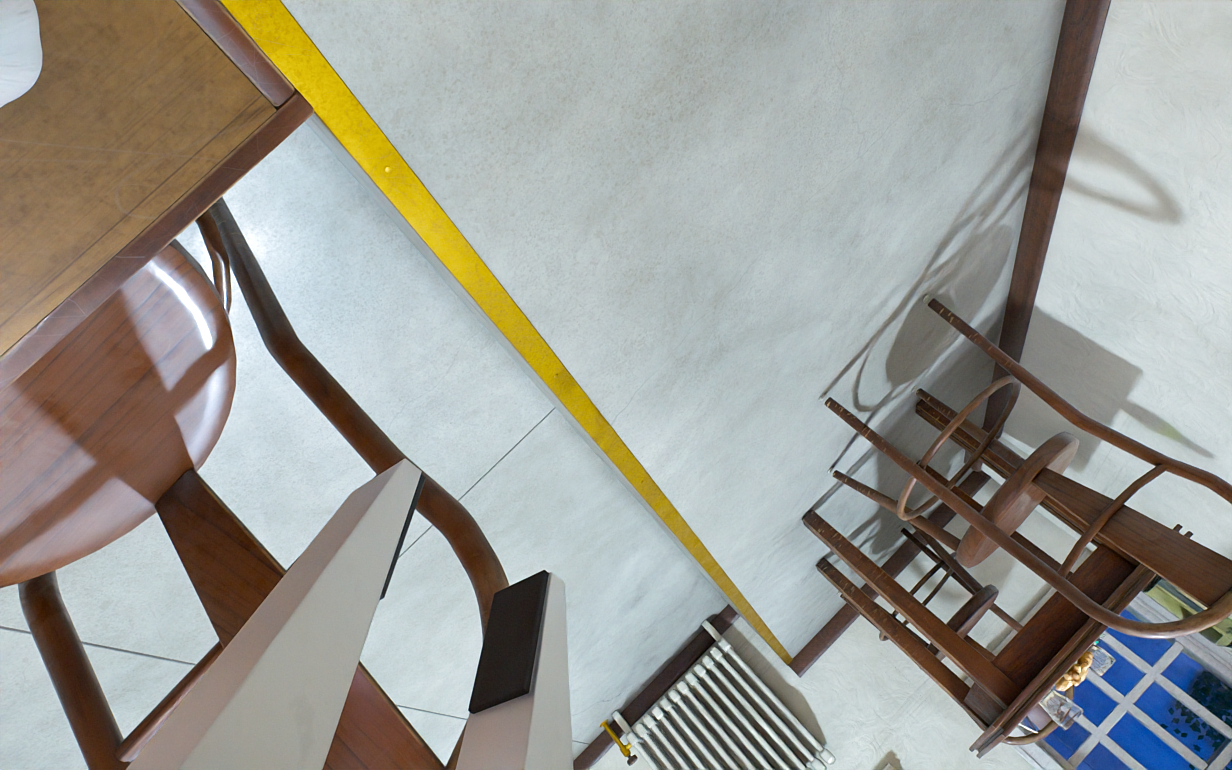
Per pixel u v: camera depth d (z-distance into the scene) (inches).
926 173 61.50
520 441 73.56
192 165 12.37
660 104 38.87
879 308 71.10
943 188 65.04
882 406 87.73
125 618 55.61
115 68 11.00
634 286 46.12
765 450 73.45
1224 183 61.36
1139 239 72.10
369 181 36.18
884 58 48.79
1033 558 63.69
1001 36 56.47
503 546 82.45
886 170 57.17
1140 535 61.94
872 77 49.16
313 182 45.58
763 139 45.78
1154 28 56.63
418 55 29.42
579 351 46.40
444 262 35.85
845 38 45.16
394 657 81.54
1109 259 76.95
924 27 49.60
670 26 36.37
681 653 143.05
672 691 135.39
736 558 86.20
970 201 70.15
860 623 136.34
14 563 27.36
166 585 56.23
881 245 63.84
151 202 12.31
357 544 5.89
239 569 27.70
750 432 68.87
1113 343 85.91
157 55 11.22
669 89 38.67
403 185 32.13
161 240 12.73
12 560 27.26
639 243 44.11
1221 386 77.98
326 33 26.87
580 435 78.57
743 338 58.17
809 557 105.04
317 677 5.11
